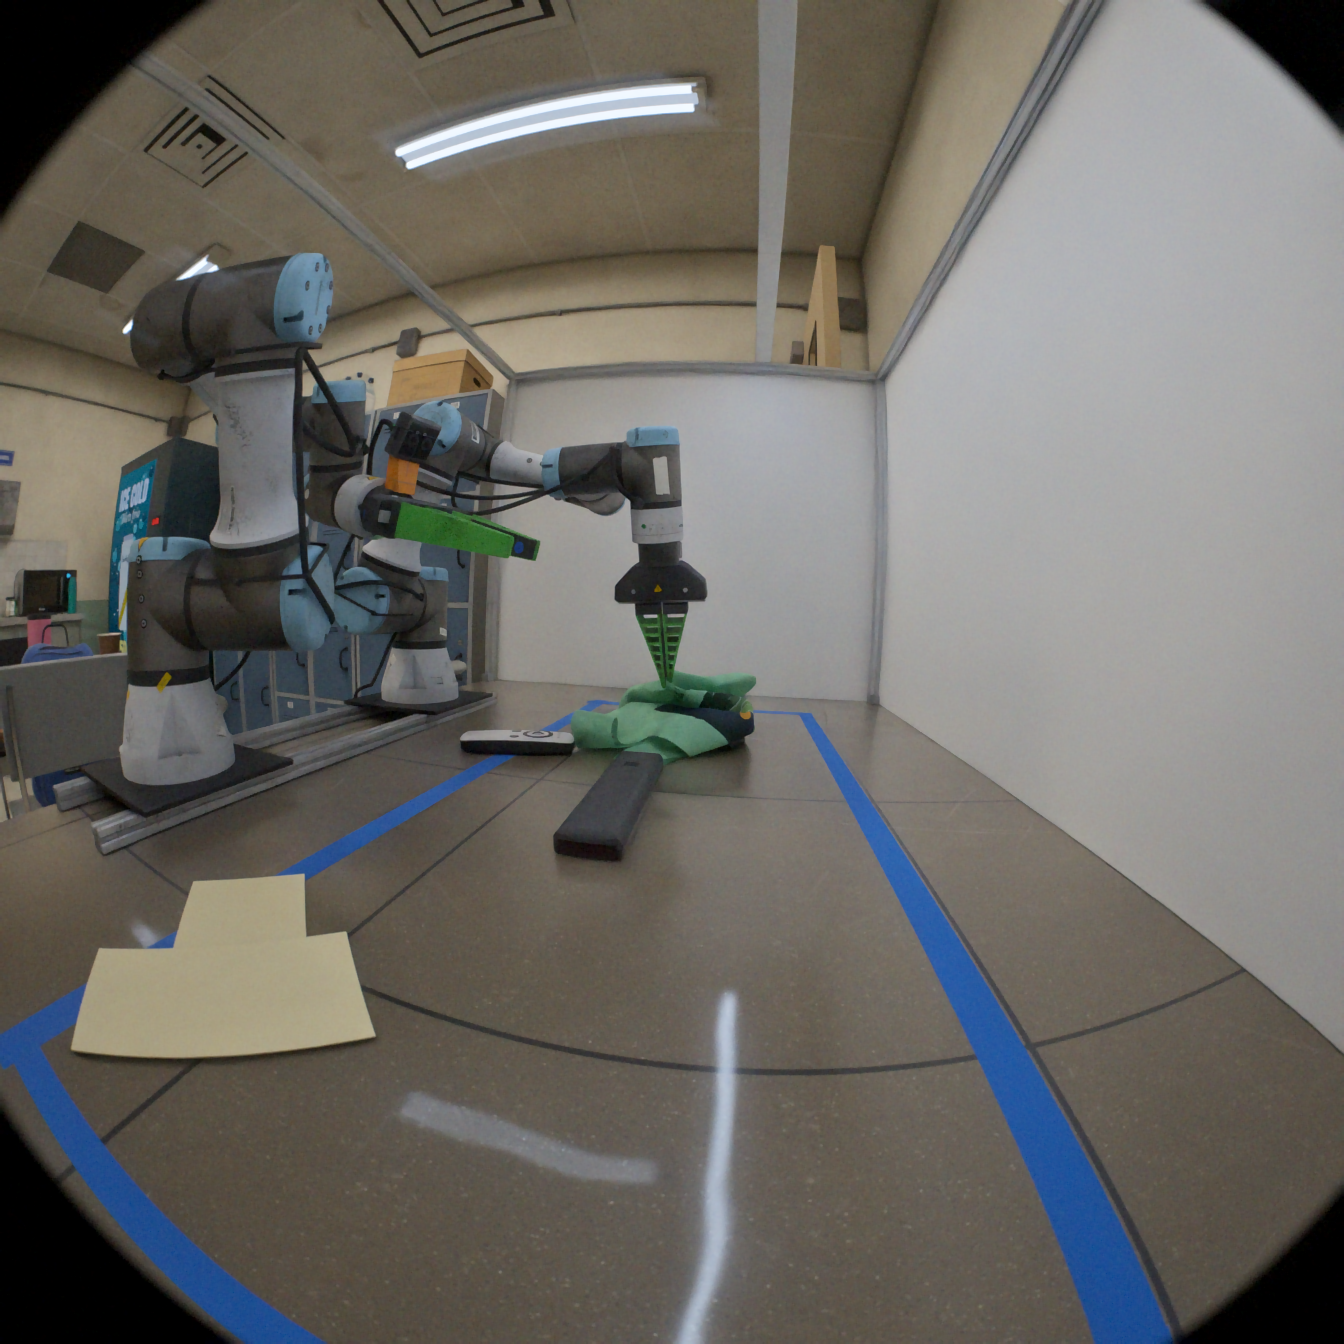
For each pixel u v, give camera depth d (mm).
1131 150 148
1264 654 171
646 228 1870
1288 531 146
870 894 301
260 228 1173
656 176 1495
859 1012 191
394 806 385
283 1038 119
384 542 579
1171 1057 109
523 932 243
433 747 574
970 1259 58
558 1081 145
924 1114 126
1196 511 225
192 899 178
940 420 710
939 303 645
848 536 1083
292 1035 123
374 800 390
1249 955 138
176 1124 51
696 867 339
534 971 212
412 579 616
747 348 2096
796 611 1107
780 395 1065
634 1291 60
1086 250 269
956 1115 122
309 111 639
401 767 487
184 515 1722
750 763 604
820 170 1395
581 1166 107
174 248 935
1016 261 393
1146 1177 59
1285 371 117
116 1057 55
